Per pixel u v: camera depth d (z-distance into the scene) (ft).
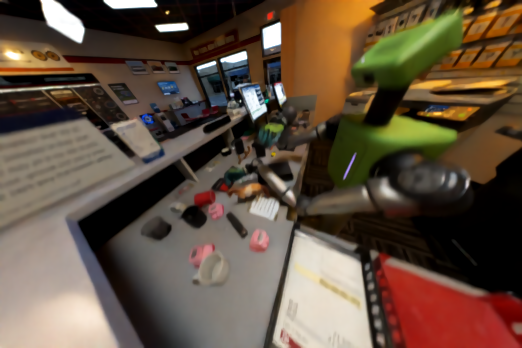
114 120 14.332
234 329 1.042
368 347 0.868
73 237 1.032
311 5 6.308
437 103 3.914
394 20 4.796
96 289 0.711
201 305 1.188
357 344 0.884
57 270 0.819
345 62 7.087
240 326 1.050
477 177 4.546
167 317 1.157
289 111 1.521
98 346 0.529
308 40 7.160
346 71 7.307
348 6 5.859
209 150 3.568
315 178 6.421
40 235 1.091
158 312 1.193
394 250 3.565
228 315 1.111
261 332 1.009
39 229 1.154
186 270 1.443
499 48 3.401
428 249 3.472
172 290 1.313
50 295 0.709
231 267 1.401
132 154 13.753
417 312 0.969
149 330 1.108
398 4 4.863
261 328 1.025
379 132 1.066
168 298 1.265
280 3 12.713
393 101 1.059
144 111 17.302
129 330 0.612
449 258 3.262
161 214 2.198
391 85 0.873
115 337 0.547
